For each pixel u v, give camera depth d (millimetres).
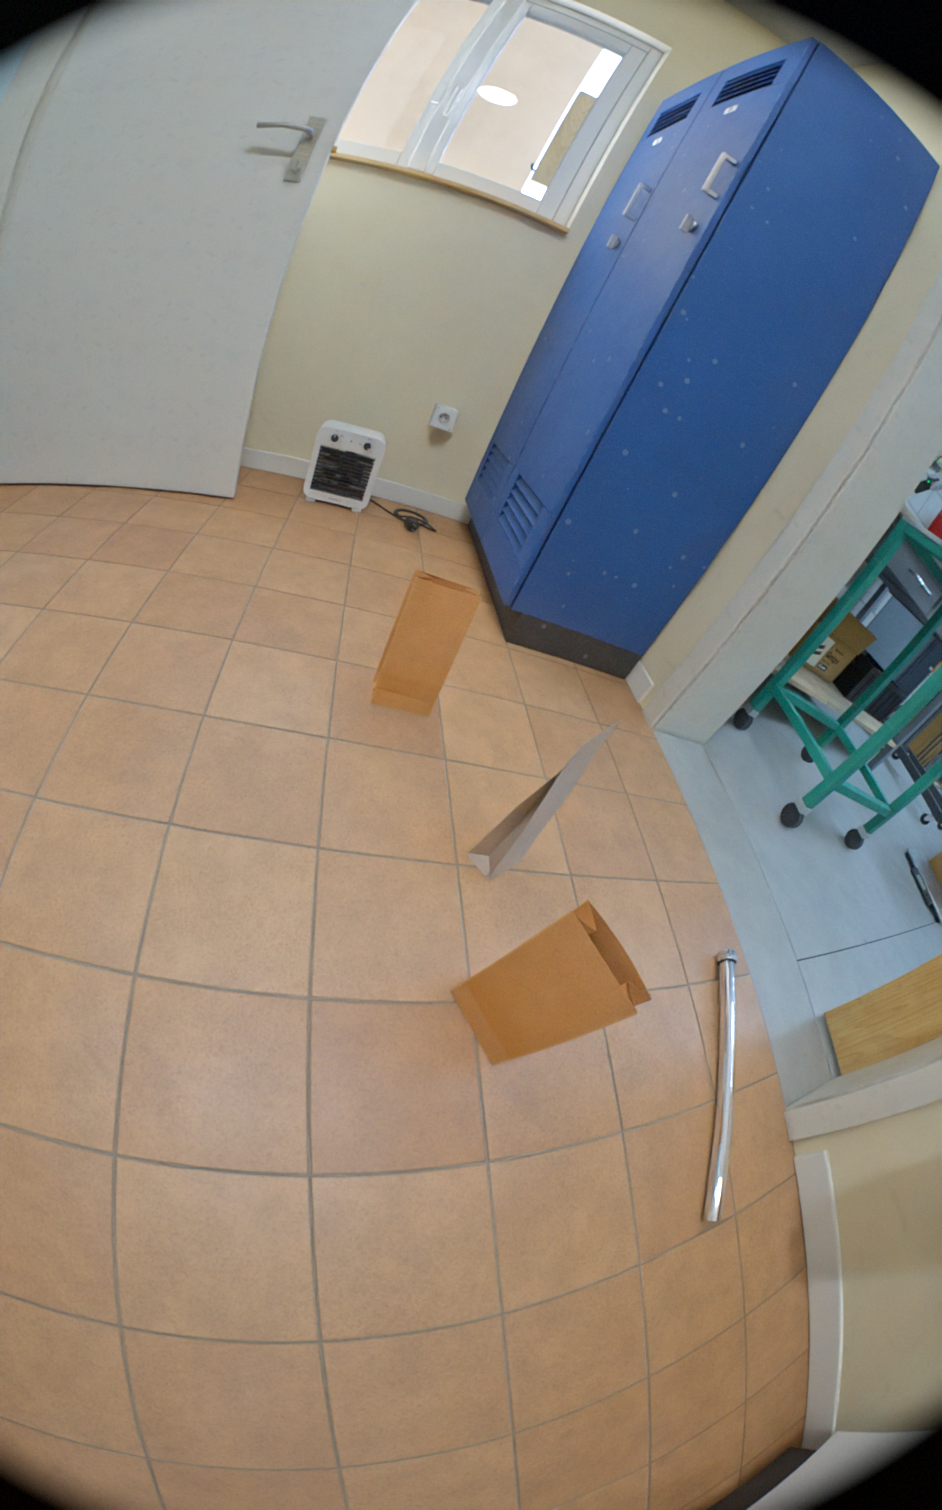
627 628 1128
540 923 667
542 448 979
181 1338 194
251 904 540
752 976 735
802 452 711
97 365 765
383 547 1267
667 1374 232
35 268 475
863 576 938
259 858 582
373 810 695
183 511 1068
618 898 749
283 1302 261
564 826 812
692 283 500
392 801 717
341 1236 330
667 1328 289
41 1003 366
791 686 2067
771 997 716
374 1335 257
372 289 981
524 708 993
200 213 535
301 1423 152
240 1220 310
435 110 507
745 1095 566
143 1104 352
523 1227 380
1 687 568
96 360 753
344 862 624
